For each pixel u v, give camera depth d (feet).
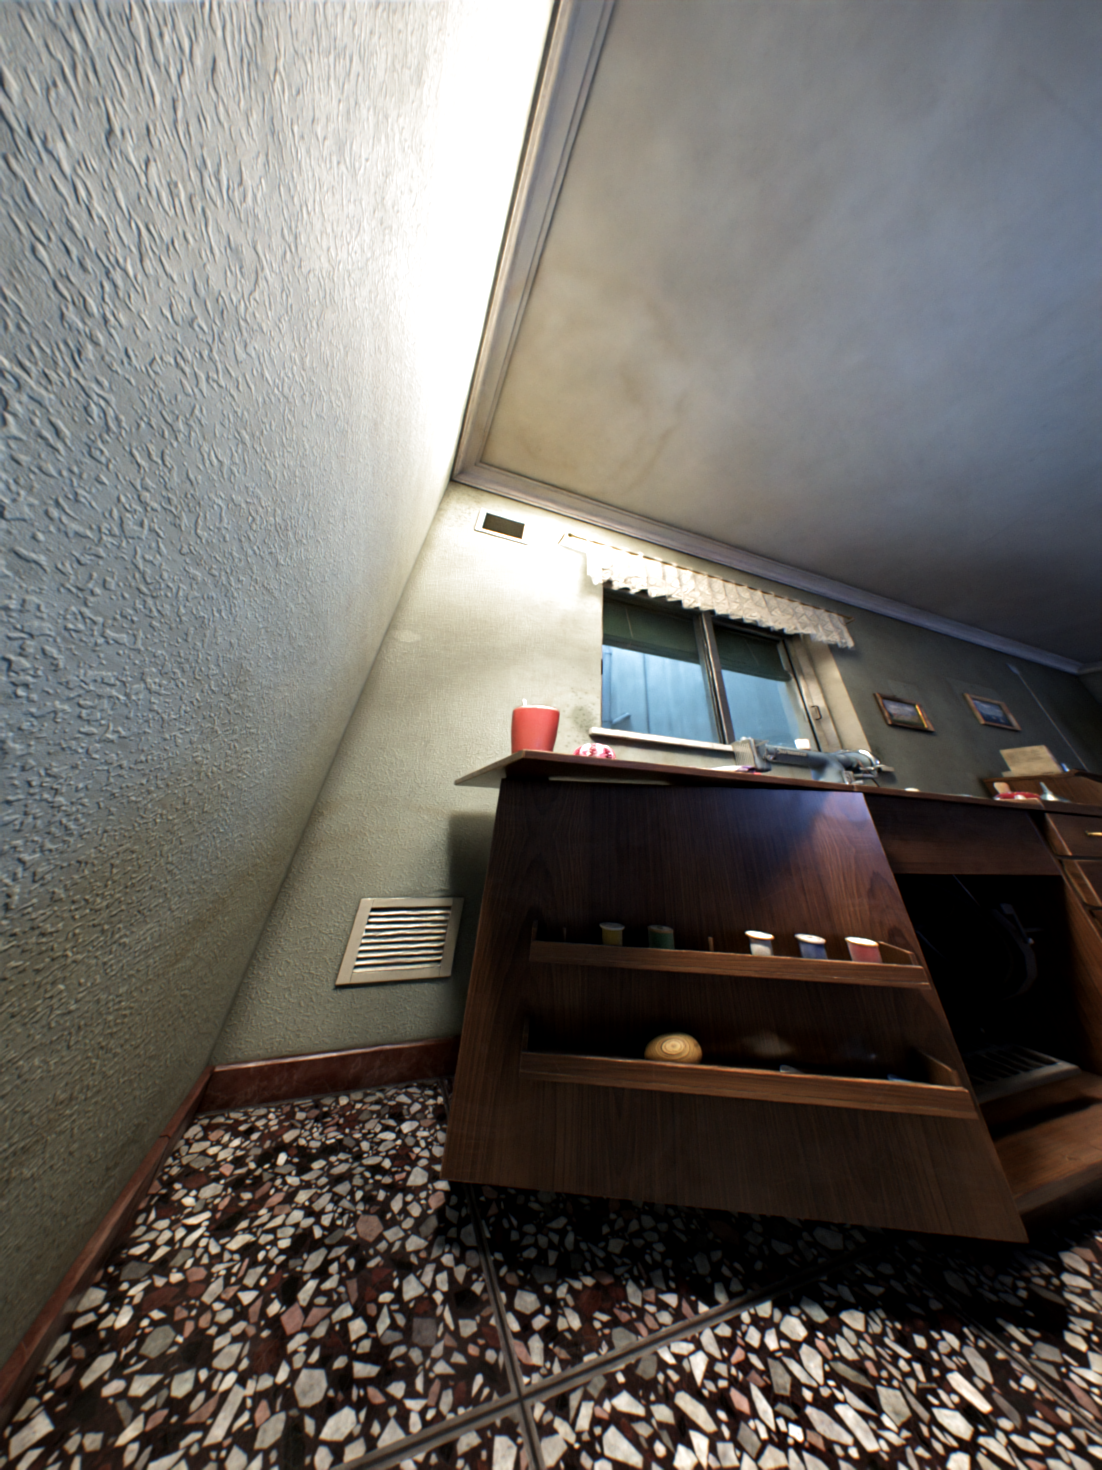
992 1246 1.325
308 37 0.521
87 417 0.398
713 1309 1.135
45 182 0.310
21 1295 0.828
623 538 5.480
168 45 0.364
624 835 1.884
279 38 0.478
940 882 2.896
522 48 1.645
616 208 2.738
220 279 0.505
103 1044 0.833
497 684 3.536
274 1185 1.449
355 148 0.704
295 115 0.542
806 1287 1.202
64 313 0.350
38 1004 0.599
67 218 0.331
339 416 1.003
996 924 2.385
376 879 2.483
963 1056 1.945
